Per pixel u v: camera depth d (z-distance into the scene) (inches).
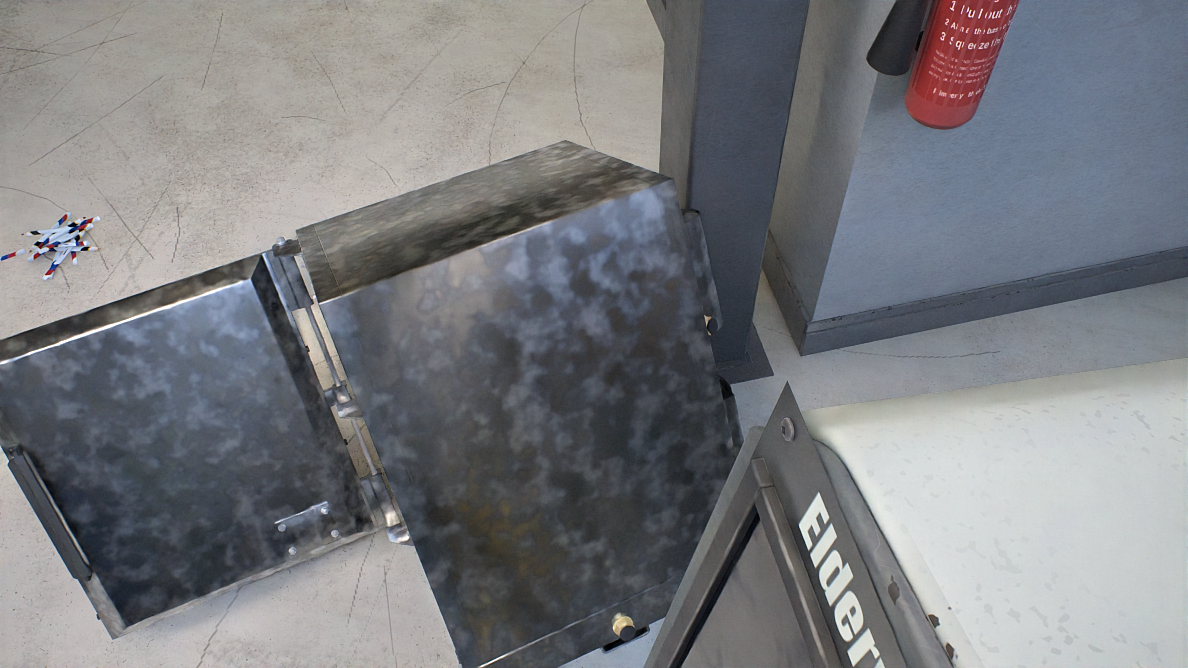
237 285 64.53
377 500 73.86
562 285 53.12
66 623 74.72
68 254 97.31
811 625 10.23
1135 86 69.51
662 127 71.76
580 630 60.56
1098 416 10.54
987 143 70.83
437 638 73.36
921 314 86.75
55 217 100.40
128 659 72.95
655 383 57.08
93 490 65.36
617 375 56.03
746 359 87.28
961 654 8.35
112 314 62.92
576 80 111.40
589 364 55.18
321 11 120.30
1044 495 9.65
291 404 68.25
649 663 18.12
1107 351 87.47
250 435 67.91
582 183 57.52
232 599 75.55
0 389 61.47
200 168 104.22
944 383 85.84
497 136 106.13
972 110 59.62
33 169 104.72
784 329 89.75
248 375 66.59
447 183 67.07
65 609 75.38
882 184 71.85
